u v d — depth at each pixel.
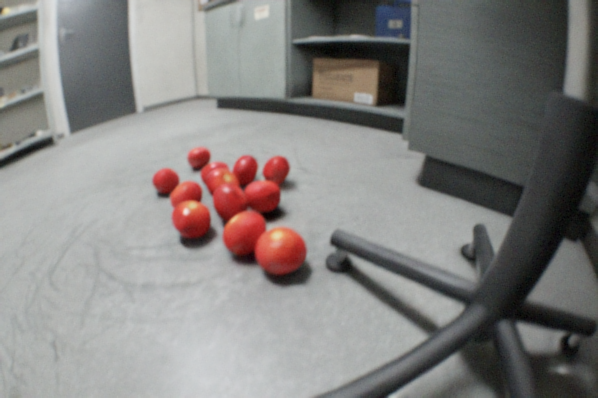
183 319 0.282
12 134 1.173
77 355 0.199
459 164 0.526
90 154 0.987
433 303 0.300
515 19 0.291
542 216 0.117
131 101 2.143
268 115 1.483
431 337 0.171
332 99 1.323
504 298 0.151
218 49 1.510
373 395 0.144
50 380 0.153
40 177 0.764
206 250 0.405
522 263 0.135
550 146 0.104
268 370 0.231
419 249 0.403
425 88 0.504
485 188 0.506
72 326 0.234
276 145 0.915
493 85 0.397
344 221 0.482
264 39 1.263
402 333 0.265
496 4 0.301
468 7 0.346
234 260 0.386
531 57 0.309
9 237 0.379
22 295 0.248
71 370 0.178
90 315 0.259
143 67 2.085
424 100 0.518
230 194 0.437
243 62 1.431
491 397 0.165
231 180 0.535
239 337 0.267
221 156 0.820
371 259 0.294
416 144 0.579
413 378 0.149
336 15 1.403
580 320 0.146
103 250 0.386
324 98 1.353
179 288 0.328
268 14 1.166
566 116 0.086
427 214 0.501
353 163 0.756
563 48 0.244
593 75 0.063
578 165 0.087
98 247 0.392
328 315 0.297
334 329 0.278
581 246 0.350
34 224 0.442
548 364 0.168
